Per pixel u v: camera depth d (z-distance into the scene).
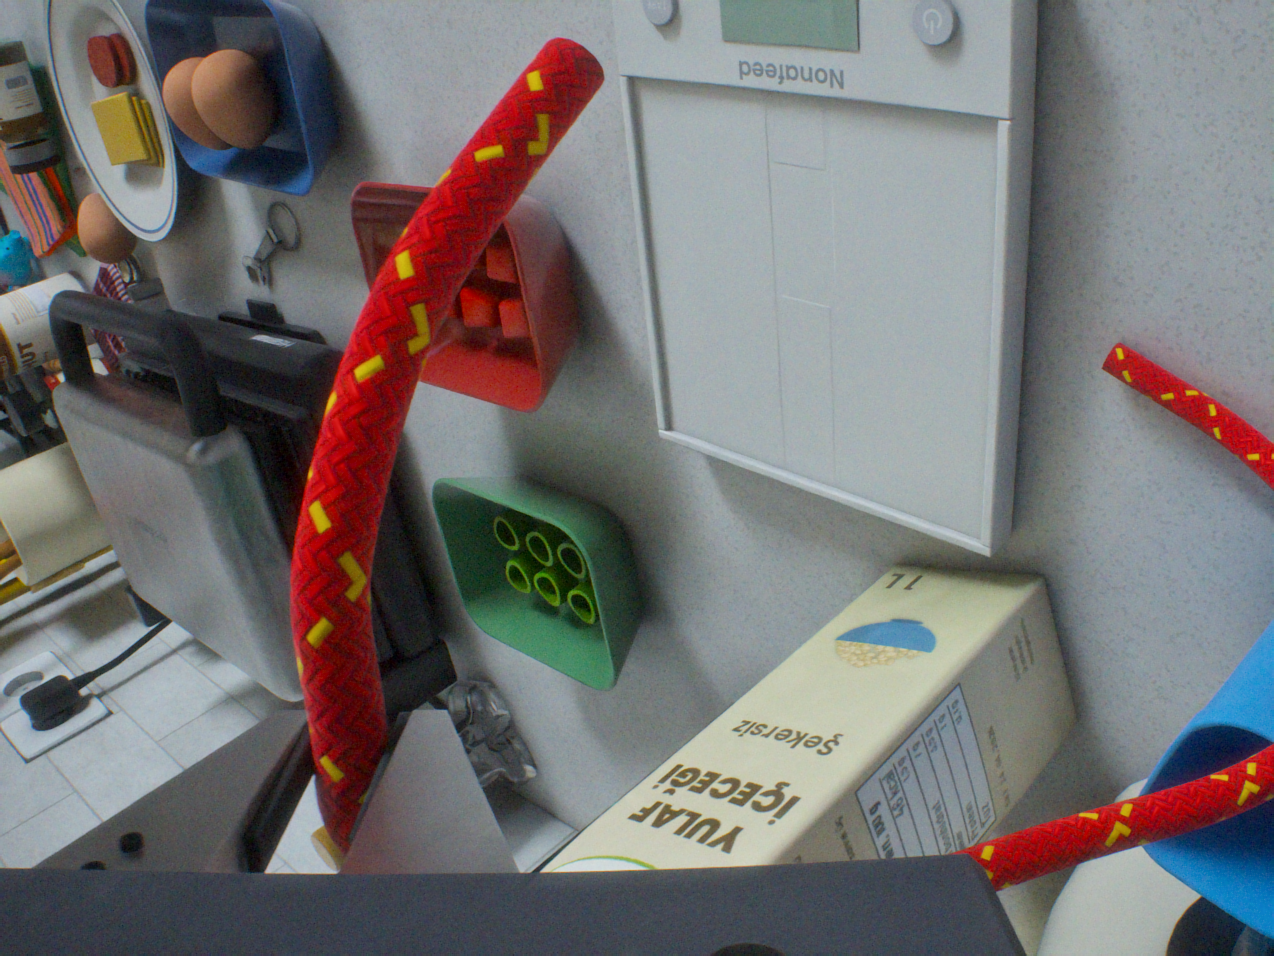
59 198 0.895
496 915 0.075
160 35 0.620
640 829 0.327
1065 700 0.416
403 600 0.704
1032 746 0.397
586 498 0.576
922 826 0.347
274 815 0.129
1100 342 0.351
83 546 1.018
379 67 0.532
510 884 0.078
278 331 0.730
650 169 0.422
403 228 0.545
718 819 0.321
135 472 0.685
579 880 0.079
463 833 0.122
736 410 0.449
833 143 0.363
